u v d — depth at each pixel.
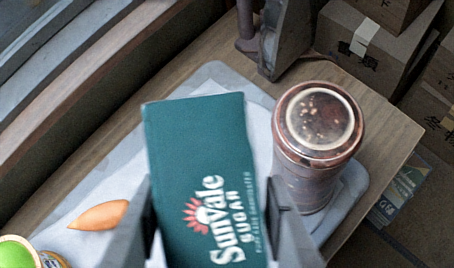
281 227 0.131
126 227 0.117
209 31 0.767
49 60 0.552
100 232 0.580
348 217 0.582
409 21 0.975
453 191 1.282
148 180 0.151
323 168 0.373
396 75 1.027
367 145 0.629
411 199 1.294
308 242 0.112
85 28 0.571
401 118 0.642
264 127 0.627
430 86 1.151
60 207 0.605
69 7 0.561
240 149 0.142
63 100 0.540
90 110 0.678
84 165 0.669
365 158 0.620
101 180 0.619
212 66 0.690
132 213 0.126
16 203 0.655
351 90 0.676
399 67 0.993
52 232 0.586
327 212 0.558
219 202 0.139
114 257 0.101
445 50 0.988
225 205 0.139
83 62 0.565
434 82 1.118
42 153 0.640
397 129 0.635
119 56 0.578
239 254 0.138
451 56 0.982
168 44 0.736
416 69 1.257
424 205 1.278
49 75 0.545
